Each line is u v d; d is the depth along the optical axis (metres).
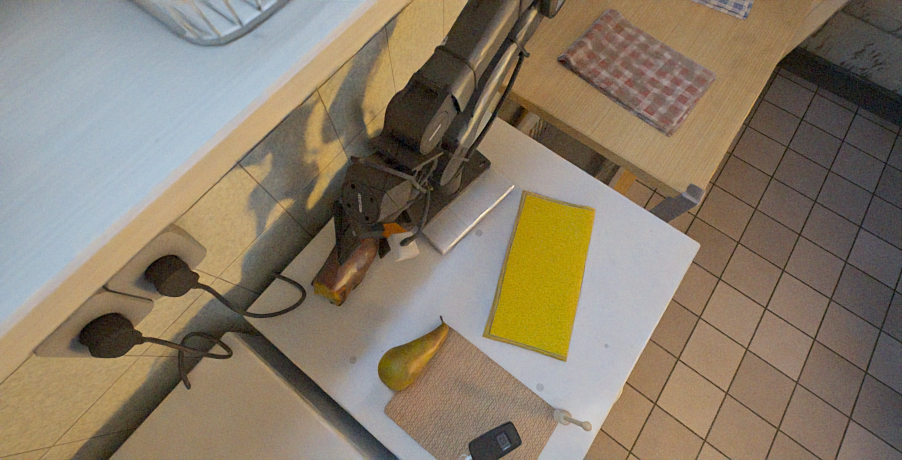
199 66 0.206
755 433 1.310
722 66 0.766
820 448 1.295
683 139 0.707
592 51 0.768
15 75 0.204
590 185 0.685
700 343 1.411
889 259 1.525
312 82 0.223
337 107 0.568
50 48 0.210
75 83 0.202
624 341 0.592
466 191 0.662
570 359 0.583
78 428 0.518
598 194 0.679
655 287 0.621
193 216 0.462
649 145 0.702
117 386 0.533
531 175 0.691
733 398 1.347
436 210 0.639
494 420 0.550
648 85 0.742
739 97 0.740
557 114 0.725
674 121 0.711
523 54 0.509
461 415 0.552
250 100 0.199
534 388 0.569
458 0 0.672
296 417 0.554
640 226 0.658
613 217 0.664
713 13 0.815
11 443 0.439
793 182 1.642
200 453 0.538
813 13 1.291
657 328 1.429
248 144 0.211
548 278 0.621
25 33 0.214
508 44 0.471
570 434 0.548
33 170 0.184
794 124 1.744
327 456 0.537
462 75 0.397
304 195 0.636
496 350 0.587
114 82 0.202
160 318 0.523
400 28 0.581
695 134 0.711
